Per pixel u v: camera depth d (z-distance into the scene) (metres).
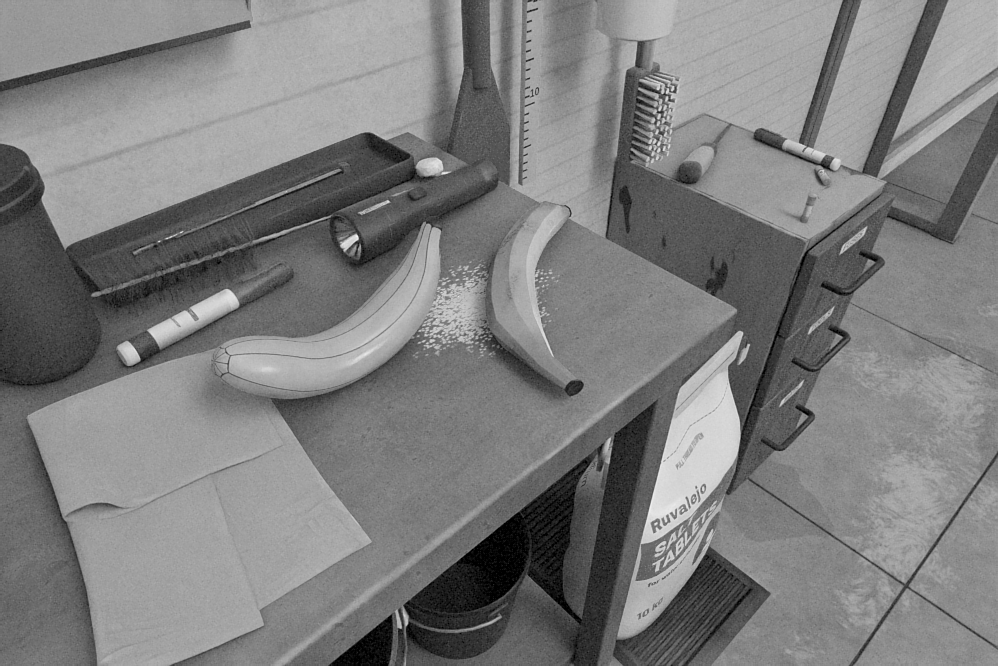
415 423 0.447
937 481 1.253
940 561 1.137
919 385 1.429
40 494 0.405
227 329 0.512
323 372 0.435
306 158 0.663
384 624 0.735
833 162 1.008
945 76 1.990
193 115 0.590
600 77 0.935
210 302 0.509
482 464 0.423
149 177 0.590
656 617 1.037
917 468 1.274
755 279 0.965
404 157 0.671
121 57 0.498
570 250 0.588
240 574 0.366
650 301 0.538
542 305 0.534
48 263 0.429
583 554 0.934
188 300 0.536
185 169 0.608
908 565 1.131
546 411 0.455
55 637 0.344
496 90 0.733
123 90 0.544
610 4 0.736
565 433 0.441
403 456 0.427
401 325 0.466
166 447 0.425
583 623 0.855
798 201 0.954
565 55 0.867
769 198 0.960
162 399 0.446
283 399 0.461
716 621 1.052
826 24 1.316
